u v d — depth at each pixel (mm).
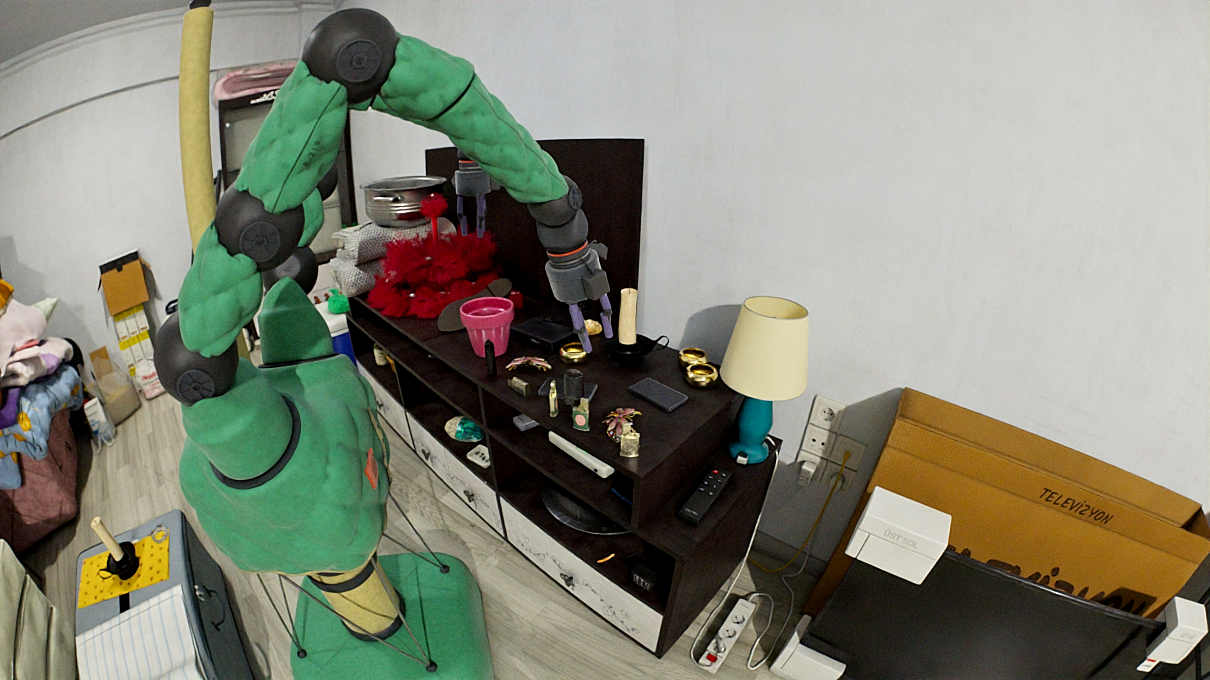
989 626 492
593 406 930
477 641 851
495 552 1275
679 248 1173
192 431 362
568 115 1274
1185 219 266
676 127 1053
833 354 967
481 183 923
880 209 792
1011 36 452
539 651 966
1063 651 358
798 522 1166
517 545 1223
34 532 510
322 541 519
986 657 495
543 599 1125
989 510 624
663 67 1011
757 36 824
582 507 1090
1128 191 375
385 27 298
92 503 936
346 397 638
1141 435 427
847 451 995
